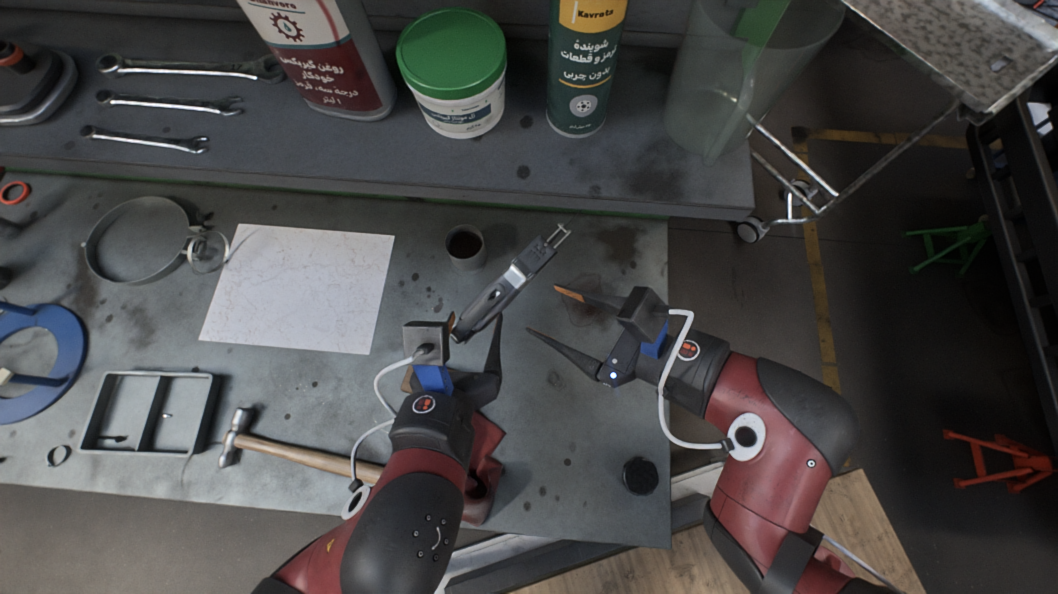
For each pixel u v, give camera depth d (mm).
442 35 410
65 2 514
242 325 850
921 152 2021
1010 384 1671
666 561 818
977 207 1924
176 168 457
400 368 822
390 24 504
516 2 509
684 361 437
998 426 1621
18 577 1476
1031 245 1863
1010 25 1063
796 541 382
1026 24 1064
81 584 1469
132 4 509
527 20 529
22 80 460
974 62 1025
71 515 1538
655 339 421
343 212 933
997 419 1629
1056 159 1380
